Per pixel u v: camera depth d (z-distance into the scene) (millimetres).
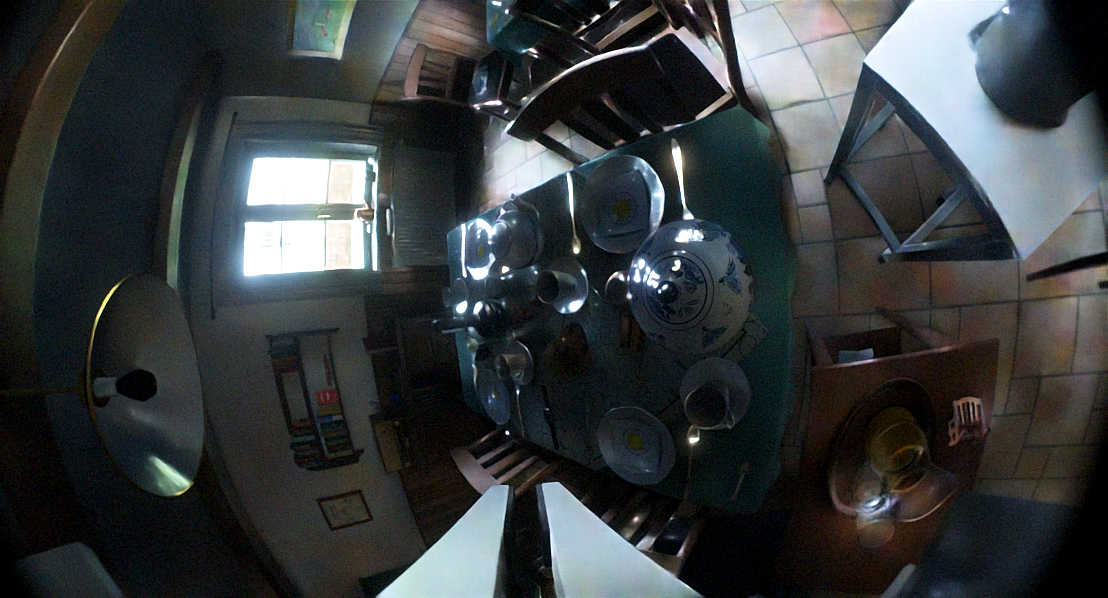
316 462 1514
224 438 1127
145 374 167
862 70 160
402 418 1952
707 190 438
